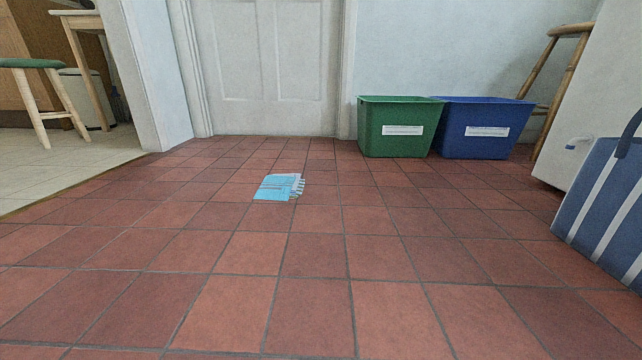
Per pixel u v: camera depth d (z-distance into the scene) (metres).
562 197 0.826
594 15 1.216
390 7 1.246
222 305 0.430
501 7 1.225
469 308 0.428
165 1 1.278
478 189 0.880
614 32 0.667
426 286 0.472
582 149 0.742
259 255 0.550
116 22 1.026
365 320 0.406
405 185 0.908
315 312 0.419
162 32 1.262
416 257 0.548
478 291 0.462
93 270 0.505
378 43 1.317
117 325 0.395
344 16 1.271
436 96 1.376
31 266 0.514
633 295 0.456
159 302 0.435
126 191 0.846
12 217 0.689
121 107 1.993
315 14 1.331
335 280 0.485
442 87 1.397
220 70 1.474
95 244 0.582
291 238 0.608
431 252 0.564
